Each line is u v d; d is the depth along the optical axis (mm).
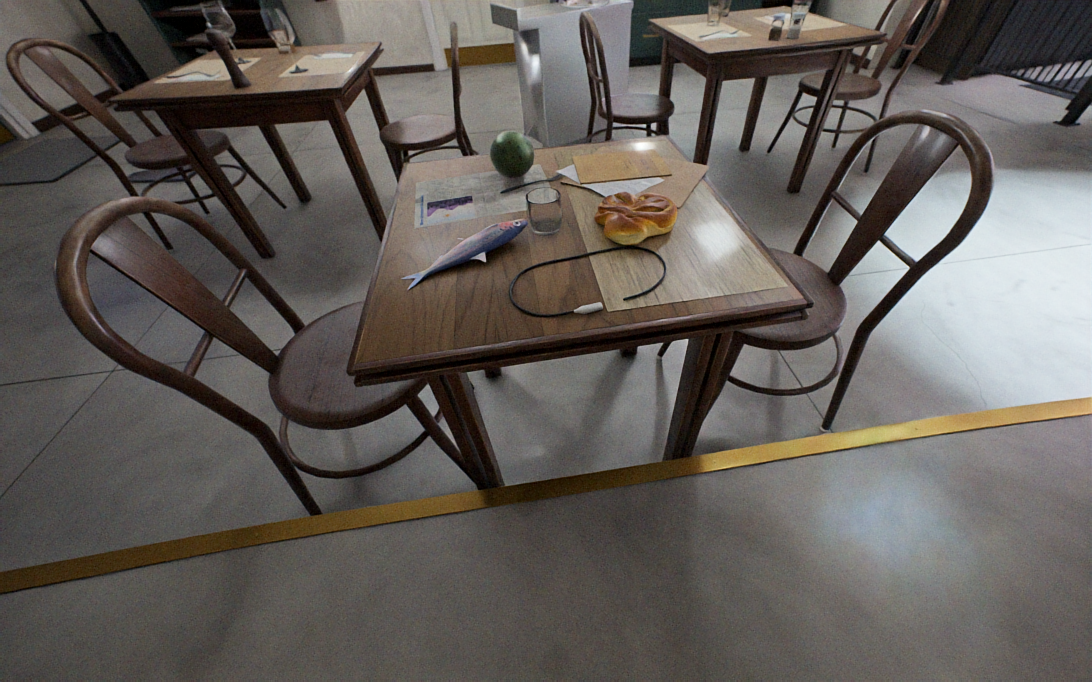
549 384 1498
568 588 716
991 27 3362
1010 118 2962
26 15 3597
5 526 1233
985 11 3197
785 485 825
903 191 926
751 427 1341
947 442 874
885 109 2247
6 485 1323
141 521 1218
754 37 1879
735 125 3131
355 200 2544
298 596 727
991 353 1510
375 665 655
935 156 862
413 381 943
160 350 1704
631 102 2221
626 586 715
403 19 4261
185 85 1666
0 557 1175
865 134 1016
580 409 1419
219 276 2048
